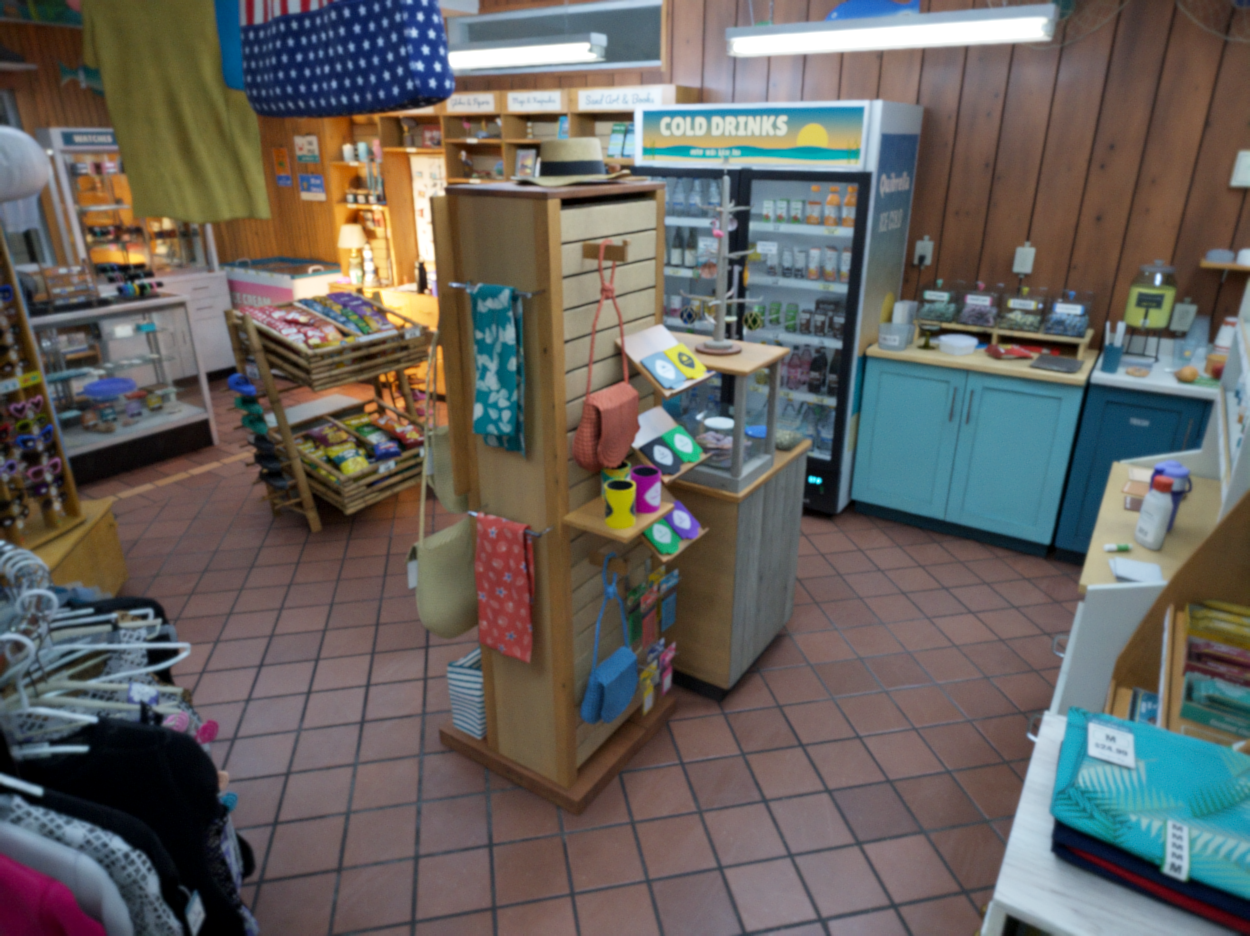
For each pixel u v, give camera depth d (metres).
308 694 2.889
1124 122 3.580
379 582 3.615
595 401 1.942
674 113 3.954
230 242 6.741
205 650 3.132
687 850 2.257
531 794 2.448
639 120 4.102
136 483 4.643
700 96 4.612
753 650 2.912
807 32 3.070
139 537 4.020
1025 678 2.982
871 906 2.094
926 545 3.959
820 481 4.126
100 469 4.676
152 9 2.473
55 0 3.596
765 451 2.698
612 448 2.029
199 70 2.588
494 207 1.862
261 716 2.775
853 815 2.376
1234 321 3.500
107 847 1.110
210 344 6.449
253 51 1.466
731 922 2.050
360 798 2.432
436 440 2.223
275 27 1.384
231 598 3.486
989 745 2.653
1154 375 3.423
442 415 5.798
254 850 2.253
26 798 1.148
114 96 2.492
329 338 3.988
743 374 2.360
